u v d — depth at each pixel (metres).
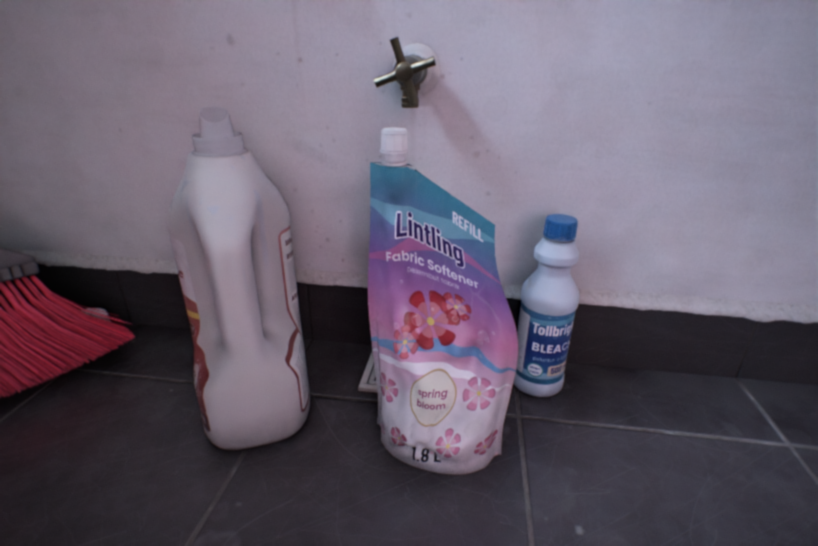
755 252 0.560
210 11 0.528
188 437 0.515
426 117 0.546
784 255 0.557
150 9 0.536
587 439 0.521
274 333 0.504
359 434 0.523
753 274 0.572
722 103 0.498
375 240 0.438
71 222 0.676
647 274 0.591
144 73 0.569
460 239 0.411
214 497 0.446
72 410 0.551
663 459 0.496
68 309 0.595
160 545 0.402
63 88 0.591
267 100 0.562
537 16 0.487
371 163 0.407
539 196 0.567
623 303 0.603
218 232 0.405
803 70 0.475
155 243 0.672
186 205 0.437
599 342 0.631
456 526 0.422
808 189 0.522
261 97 0.562
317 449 0.502
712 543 0.411
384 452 0.500
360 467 0.481
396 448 0.485
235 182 0.442
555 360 0.559
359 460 0.489
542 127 0.533
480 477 0.472
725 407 0.572
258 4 0.519
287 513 0.432
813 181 0.518
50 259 0.702
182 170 0.617
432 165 0.569
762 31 0.466
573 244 0.516
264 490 0.454
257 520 0.425
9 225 0.693
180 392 0.583
